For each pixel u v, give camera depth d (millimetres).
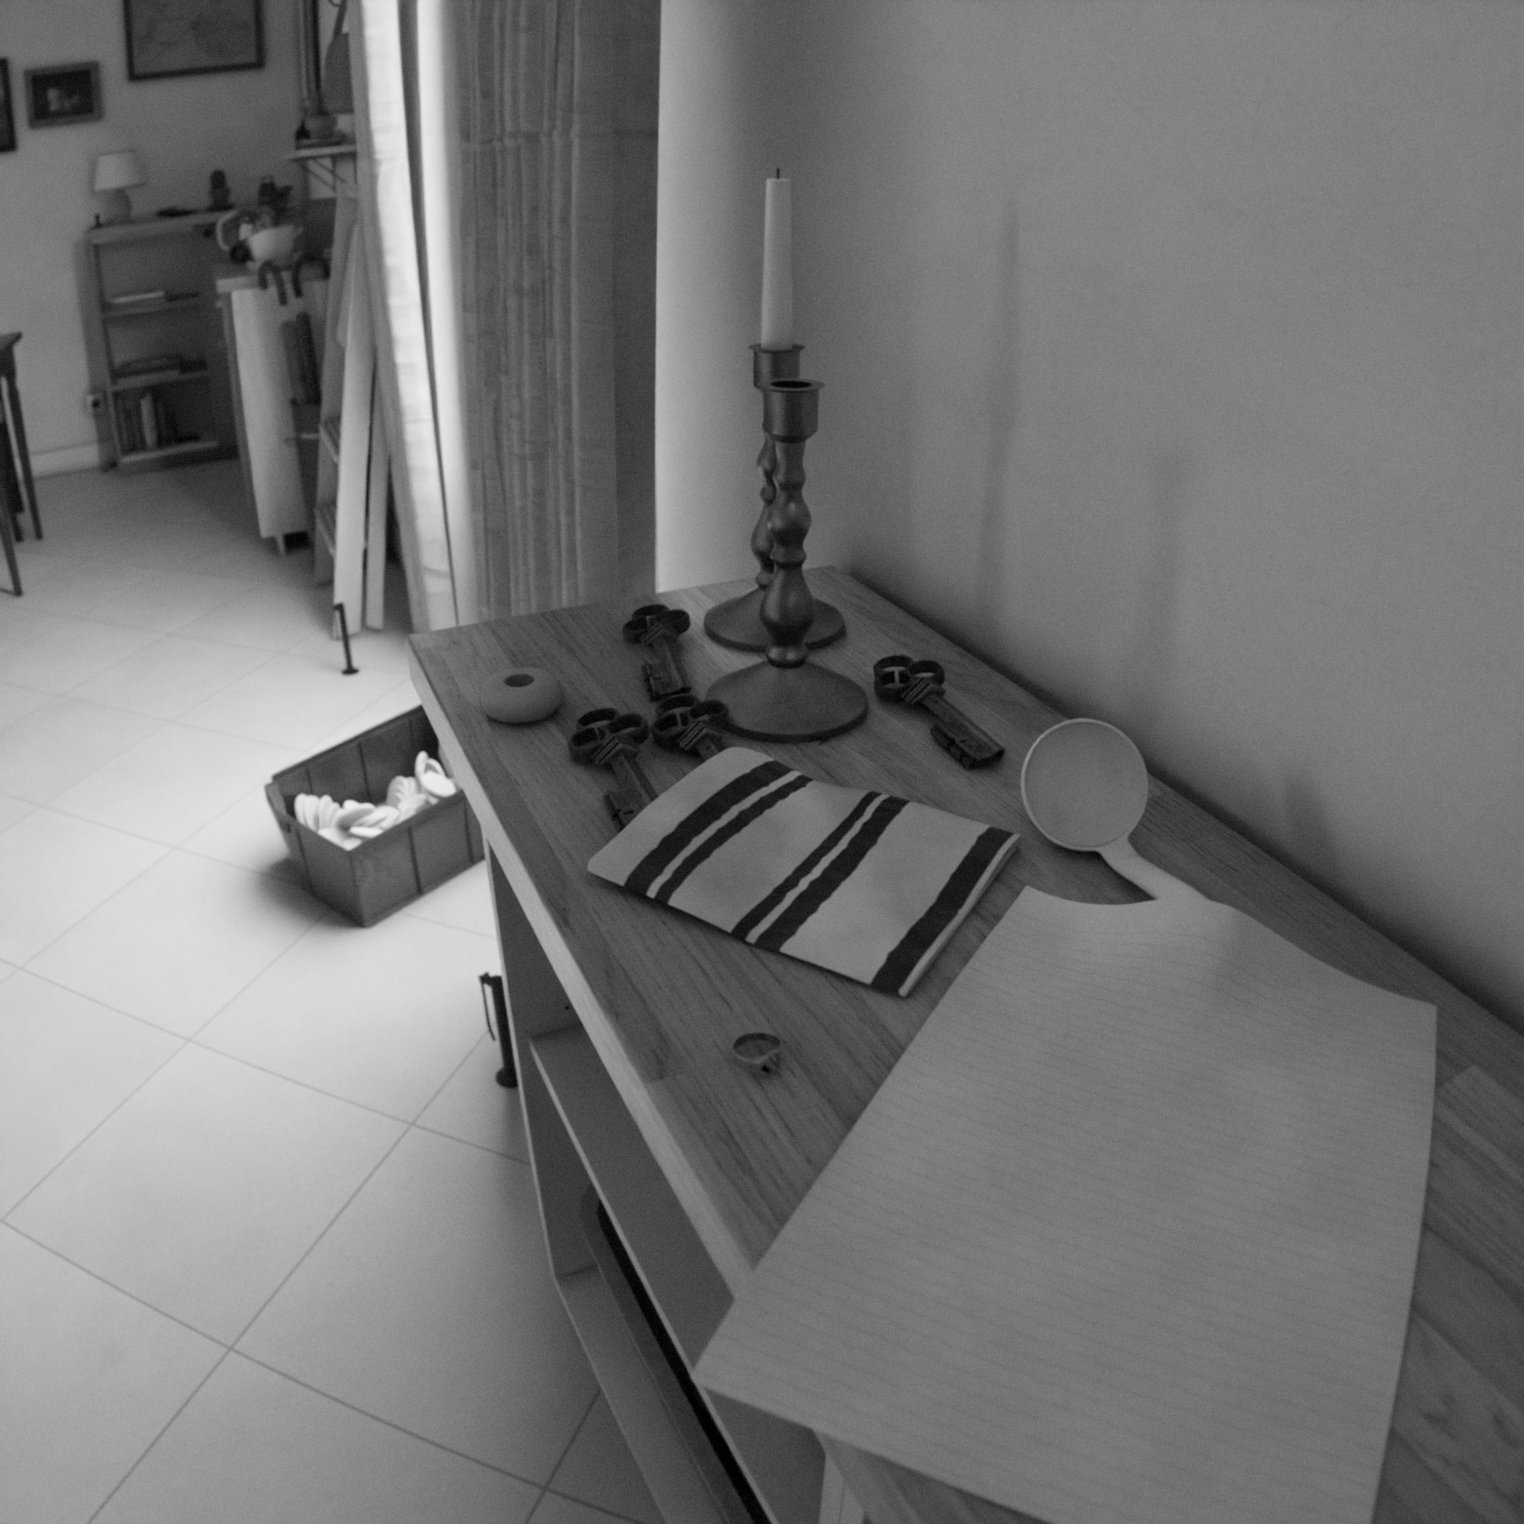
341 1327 1194
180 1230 1293
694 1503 949
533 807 633
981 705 748
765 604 705
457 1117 1502
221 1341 1157
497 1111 1516
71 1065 1531
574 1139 928
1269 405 555
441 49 2179
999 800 644
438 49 2177
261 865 2013
